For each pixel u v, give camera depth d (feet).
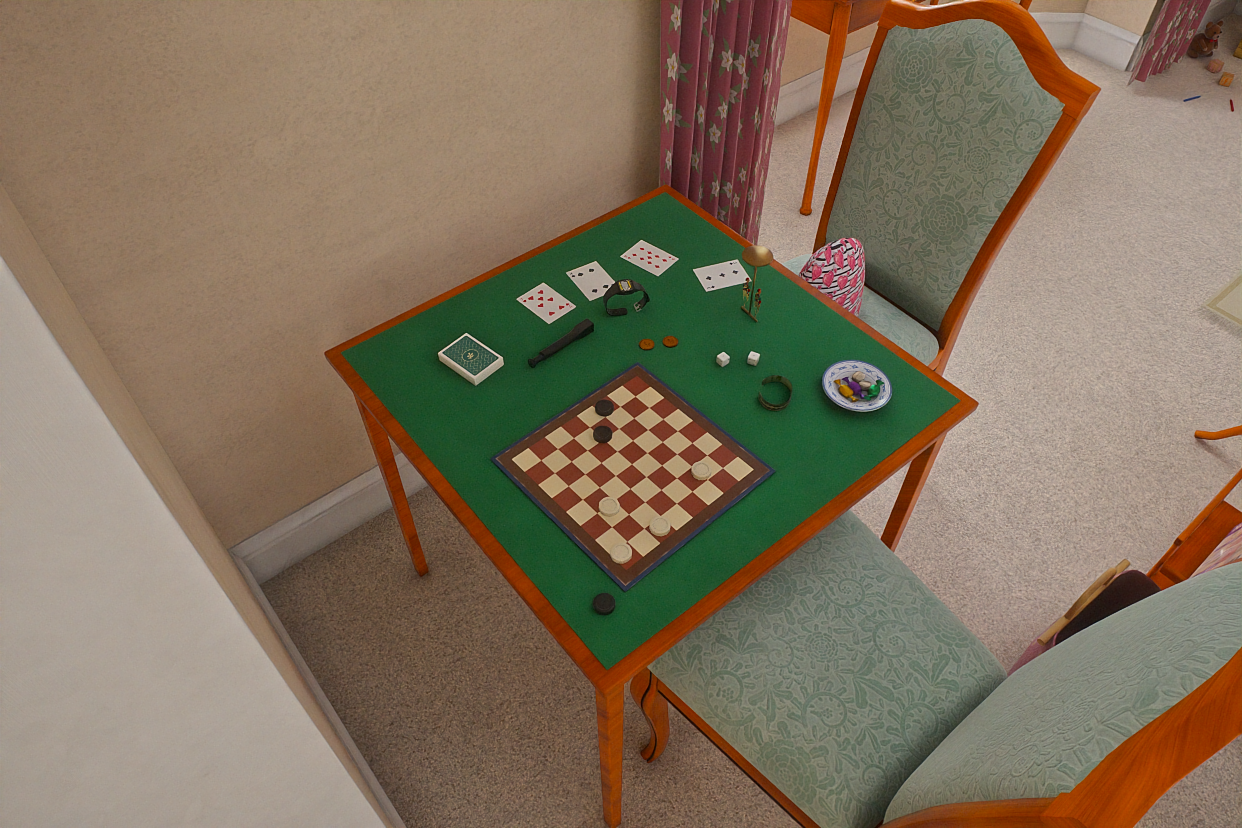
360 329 5.705
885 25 5.576
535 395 4.610
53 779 1.958
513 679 5.989
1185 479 7.065
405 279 5.696
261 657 2.184
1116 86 11.161
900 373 4.704
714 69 5.926
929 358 5.919
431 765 5.608
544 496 4.174
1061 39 11.719
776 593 4.544
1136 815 2.322
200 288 4.788
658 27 5.784
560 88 5.567
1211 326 8.240
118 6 3.724
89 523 1.610
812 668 4.260
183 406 5.176
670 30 5.426
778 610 4.474
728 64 5.838
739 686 4.254
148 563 1.761
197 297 4.809
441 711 5.842
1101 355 7.990
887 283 6.202
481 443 4.400
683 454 4.336
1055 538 6.706
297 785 2.682
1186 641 2.681
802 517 4.103
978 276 5.608
